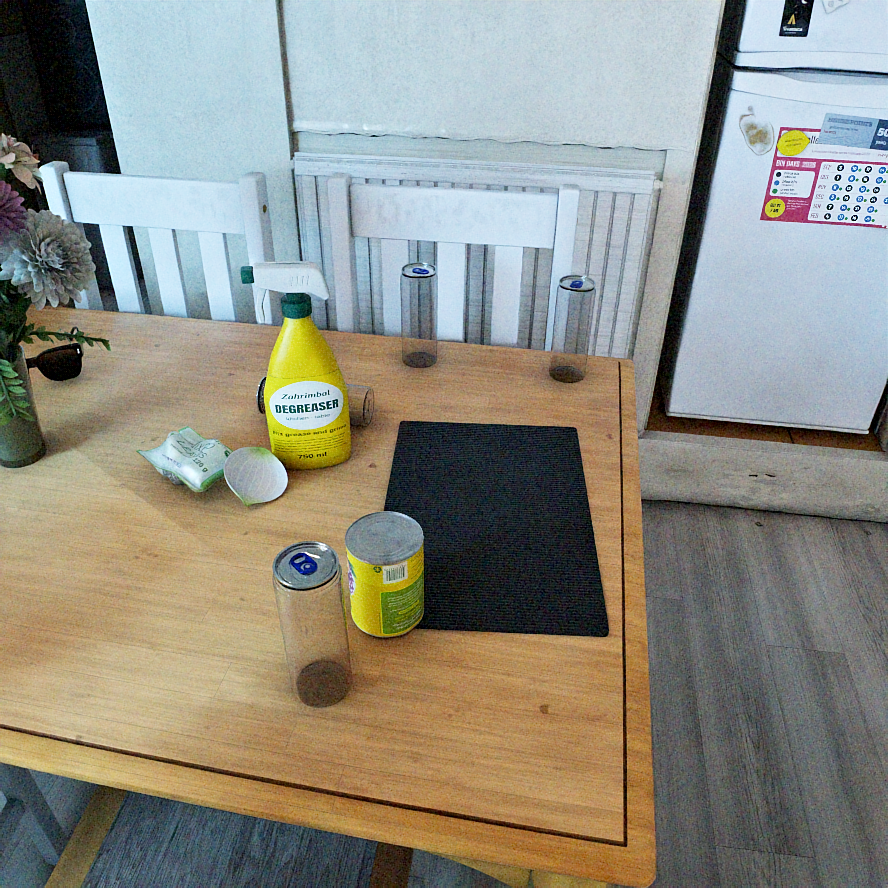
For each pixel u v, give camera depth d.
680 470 2.056
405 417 1.092
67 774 0.639
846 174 1.650
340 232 1.268
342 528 0.893
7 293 0.838
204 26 1.584
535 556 0.851
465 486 0.955
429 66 1.585
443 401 1.130
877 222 1.695
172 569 0.833
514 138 1.642
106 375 1.185
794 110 1.595
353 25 1.561
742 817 1.363
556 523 0.898
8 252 0.828
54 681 0.706
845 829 1.342
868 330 1.844
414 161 1.616
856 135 1.601
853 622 1.754
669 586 1.850
